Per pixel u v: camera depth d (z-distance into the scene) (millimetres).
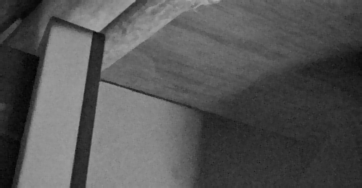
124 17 195
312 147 390
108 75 302
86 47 116
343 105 344
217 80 313
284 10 269
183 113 336
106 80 307
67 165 100
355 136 125
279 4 266
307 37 287
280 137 376
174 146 328
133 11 193
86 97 109
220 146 346
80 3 183
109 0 180
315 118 355
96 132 302
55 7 189
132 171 309
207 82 314
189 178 328
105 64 206
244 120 350
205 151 339
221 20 272
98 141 302
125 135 311
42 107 105
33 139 101
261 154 363
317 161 134
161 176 318
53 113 105
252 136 362
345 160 125
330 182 128
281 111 345
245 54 295
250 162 357
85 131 105
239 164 351
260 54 296
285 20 275
